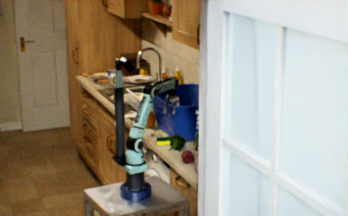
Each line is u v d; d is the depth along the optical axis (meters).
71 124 6.072
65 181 5.600
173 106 3.739
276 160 1.792
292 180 1.744
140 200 3.355
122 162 3.358
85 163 5.980
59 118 7.045
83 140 5.668
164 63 5.213
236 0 1.896
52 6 6.705
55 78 6.923
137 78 5.416
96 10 5.445
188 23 3.857
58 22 6.771
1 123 6.938
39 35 6.721
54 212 4.998
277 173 1.793
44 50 6.783
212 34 2.075
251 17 1.822
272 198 1.832
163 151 3.684
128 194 3.347
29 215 4.948
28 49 6.709
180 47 4.856
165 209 3.316
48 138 6.730
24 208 5.070
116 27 5.553
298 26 1.603
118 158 3.415
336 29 1.460
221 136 2.103
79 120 5.752
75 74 5.693
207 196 2.254
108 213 3.204
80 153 5.838
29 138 6.730
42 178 5.668
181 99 4.246
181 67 4.880
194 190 3.358
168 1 4.987
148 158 4.128
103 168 5.112
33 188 5.453
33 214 4.965
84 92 5.406
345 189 1.493
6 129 6.976
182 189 3.528
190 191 3.434
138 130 3.315
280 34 1.698
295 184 1.717
